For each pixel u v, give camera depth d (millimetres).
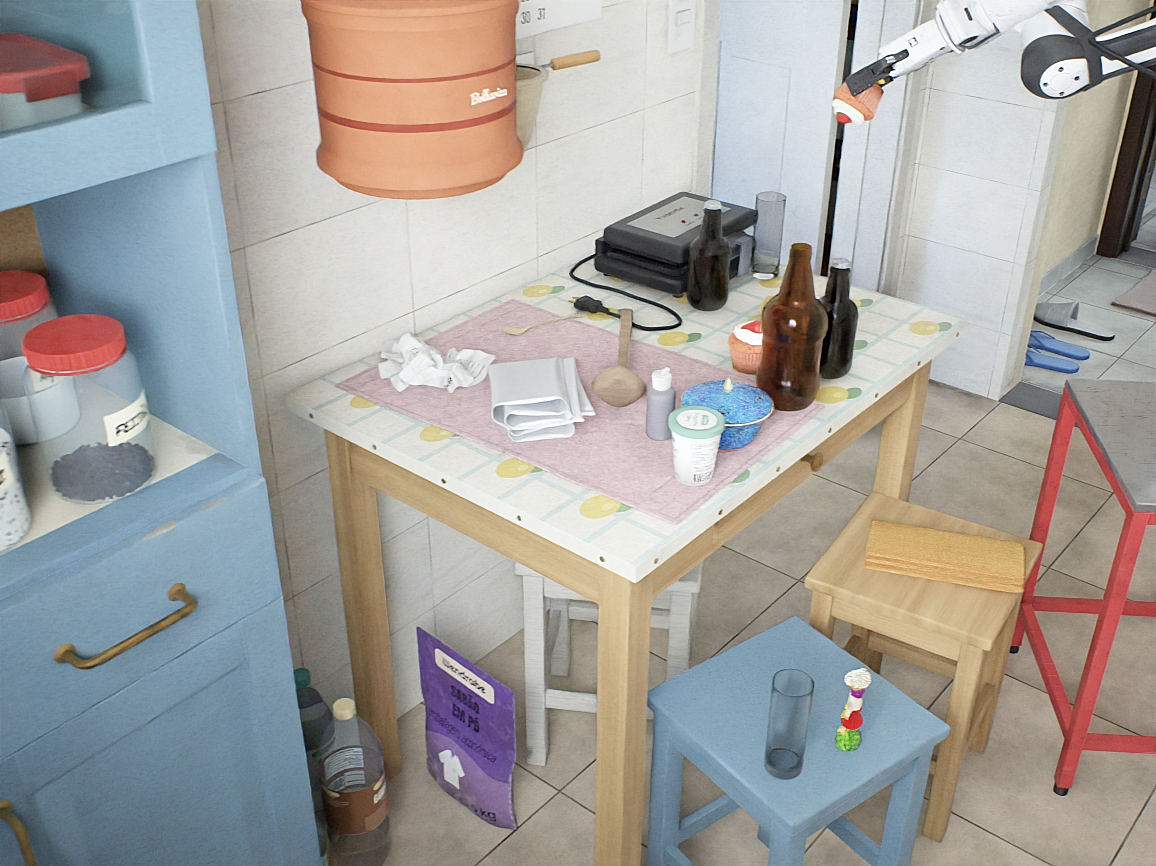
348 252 1850
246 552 1360
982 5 1801
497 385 1730
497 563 2418
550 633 2296
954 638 1877
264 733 1480
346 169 1551
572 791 2181
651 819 1861
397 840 2084
